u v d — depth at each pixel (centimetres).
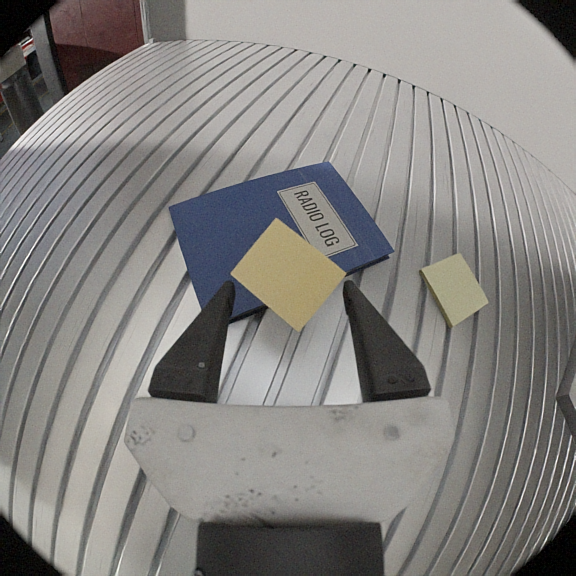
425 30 41.1
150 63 51.9
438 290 30.1
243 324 27.2
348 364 26.5
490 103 49.5
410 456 7.8
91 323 26.2
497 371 27.2
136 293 27.4
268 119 41.1
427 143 43.8
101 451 20.1
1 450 16.3
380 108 47.1
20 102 89.2
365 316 14.2
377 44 50.1
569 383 24.6
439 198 37.6
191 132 38.5
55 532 14.2
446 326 30.4
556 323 31.7
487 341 28.8
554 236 40.0
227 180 34.5
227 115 41.0
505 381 26.8
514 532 17.2
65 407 21.2
